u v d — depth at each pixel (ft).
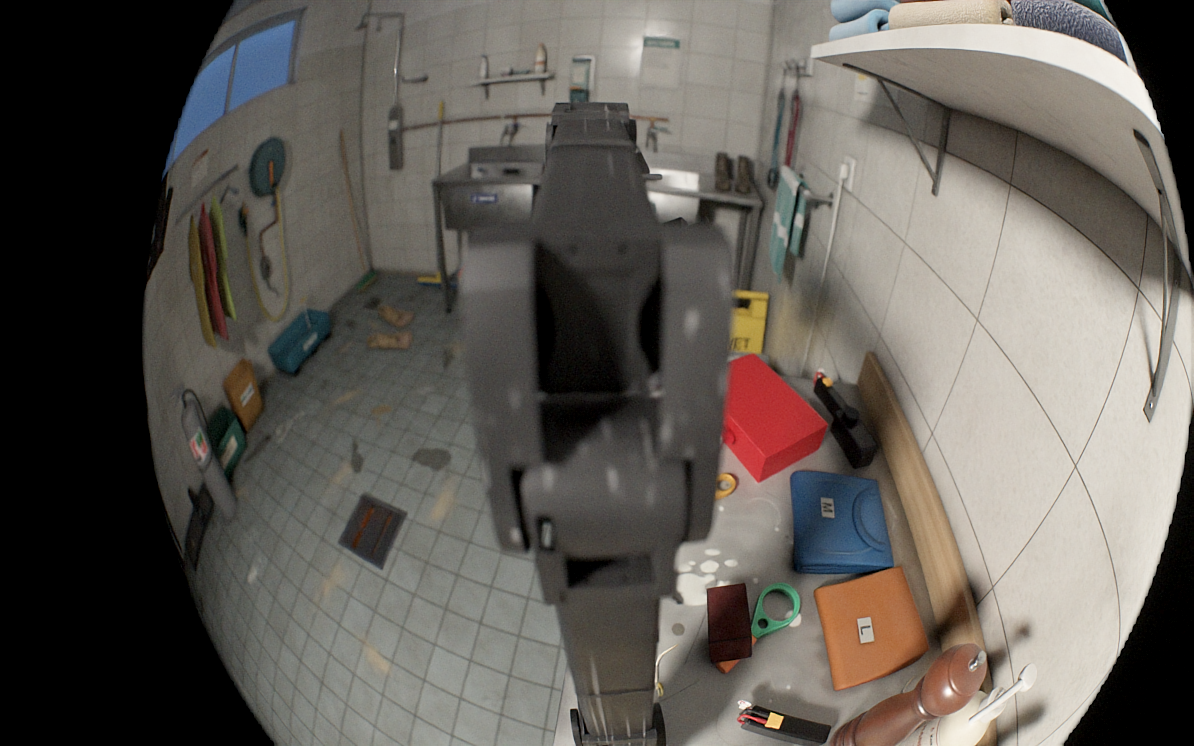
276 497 3.857
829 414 2.725
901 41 0.969
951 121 1.792
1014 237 1.329
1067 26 0.241
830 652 1.359
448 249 10.139
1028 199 1.190
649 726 0.766
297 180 6.189
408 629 3.372
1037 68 0.409
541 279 0.422
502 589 4.203
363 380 6.628
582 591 0.500
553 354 0.476
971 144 1.620
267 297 5.740
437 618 3.637
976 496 1.475
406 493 4.947
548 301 0.613
